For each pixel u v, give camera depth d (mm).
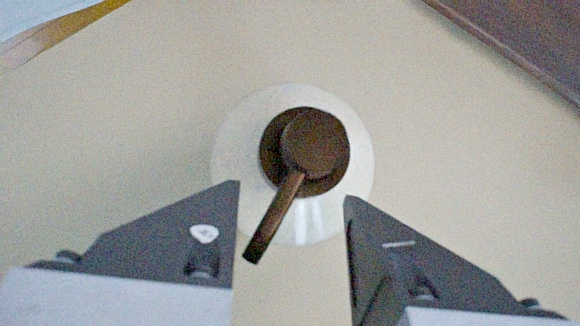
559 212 327
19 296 80
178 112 302
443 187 318
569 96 321
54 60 297
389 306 106
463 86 330
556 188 329
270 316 294
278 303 295
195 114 304
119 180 292
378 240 126
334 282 301
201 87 306
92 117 295
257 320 292
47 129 291
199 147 301
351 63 321
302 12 321
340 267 303
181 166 298
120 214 290
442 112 325
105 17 304
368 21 327
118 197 291
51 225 284
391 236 130
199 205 128
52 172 288
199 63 308
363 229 131
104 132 295
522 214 323
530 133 332
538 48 336
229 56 311
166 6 310
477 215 319
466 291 107
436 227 314
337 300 300
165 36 307
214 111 305
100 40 302
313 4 323
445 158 321
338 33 323
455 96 328
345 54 322
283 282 297
